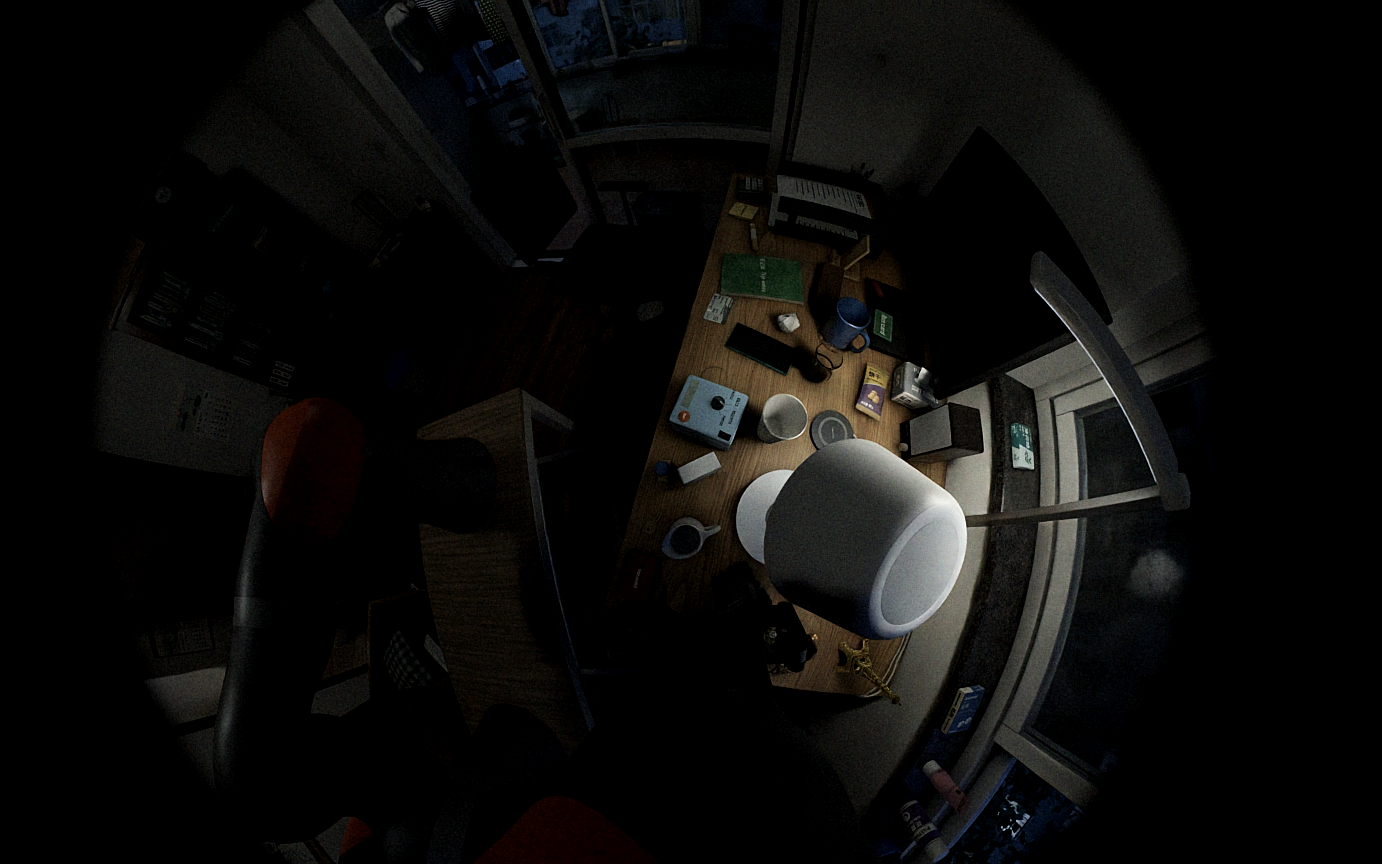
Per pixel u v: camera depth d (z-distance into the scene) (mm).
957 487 402
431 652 853
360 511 319
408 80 828
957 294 308
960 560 137
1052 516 136
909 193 433
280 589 122
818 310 565
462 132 1689
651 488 541
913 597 139
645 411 1376
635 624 199
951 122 257
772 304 587
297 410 186
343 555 1399
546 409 730
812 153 600
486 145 2049
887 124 383
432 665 839
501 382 1576
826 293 536
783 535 221
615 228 1079
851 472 195
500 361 1616
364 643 1362
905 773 179
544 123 1960
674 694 72
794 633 143
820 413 508
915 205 431
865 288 558
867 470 187
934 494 140
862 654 366
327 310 1016
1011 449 273
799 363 546
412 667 754
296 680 89
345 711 567
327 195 749
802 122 507
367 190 835
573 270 803
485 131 1996
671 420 494
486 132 2013
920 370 440
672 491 534
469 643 491
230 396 577
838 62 279
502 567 520
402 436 1668
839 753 364
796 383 538
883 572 137
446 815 87
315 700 488
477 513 521
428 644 864
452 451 492
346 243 1052
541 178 782
